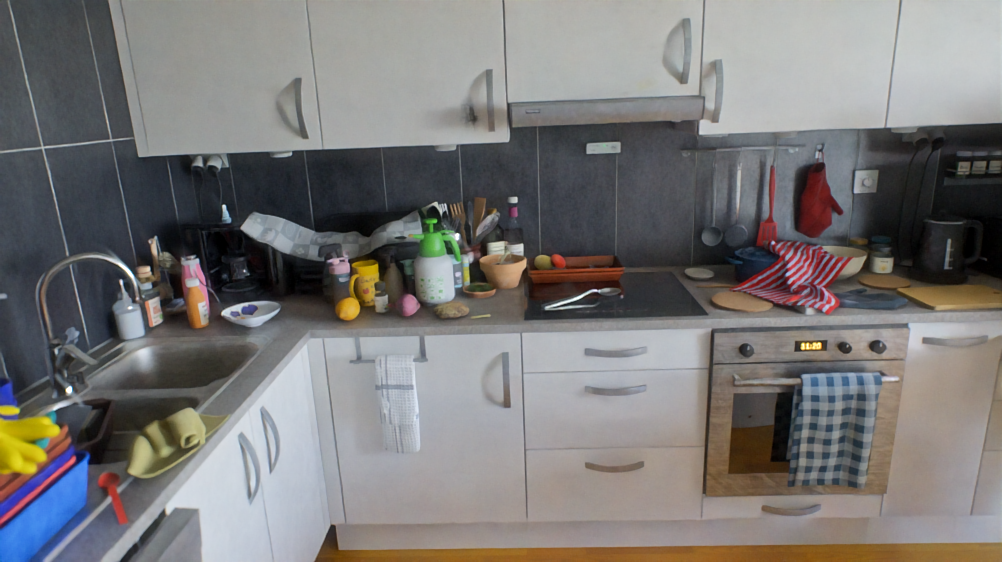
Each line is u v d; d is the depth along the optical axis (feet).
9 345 5.264
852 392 6.345
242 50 6.749
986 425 6.736
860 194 8.037
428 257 7.071
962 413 6.707
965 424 6.740
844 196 8.051
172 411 5.244
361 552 7.641
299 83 6.784
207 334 6.597
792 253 7.241
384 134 6.943
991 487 6.936
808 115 6.745
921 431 6.779
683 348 6.607
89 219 6.279
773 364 6.546
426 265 7.018
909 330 6.398
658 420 6.844
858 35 6.513
